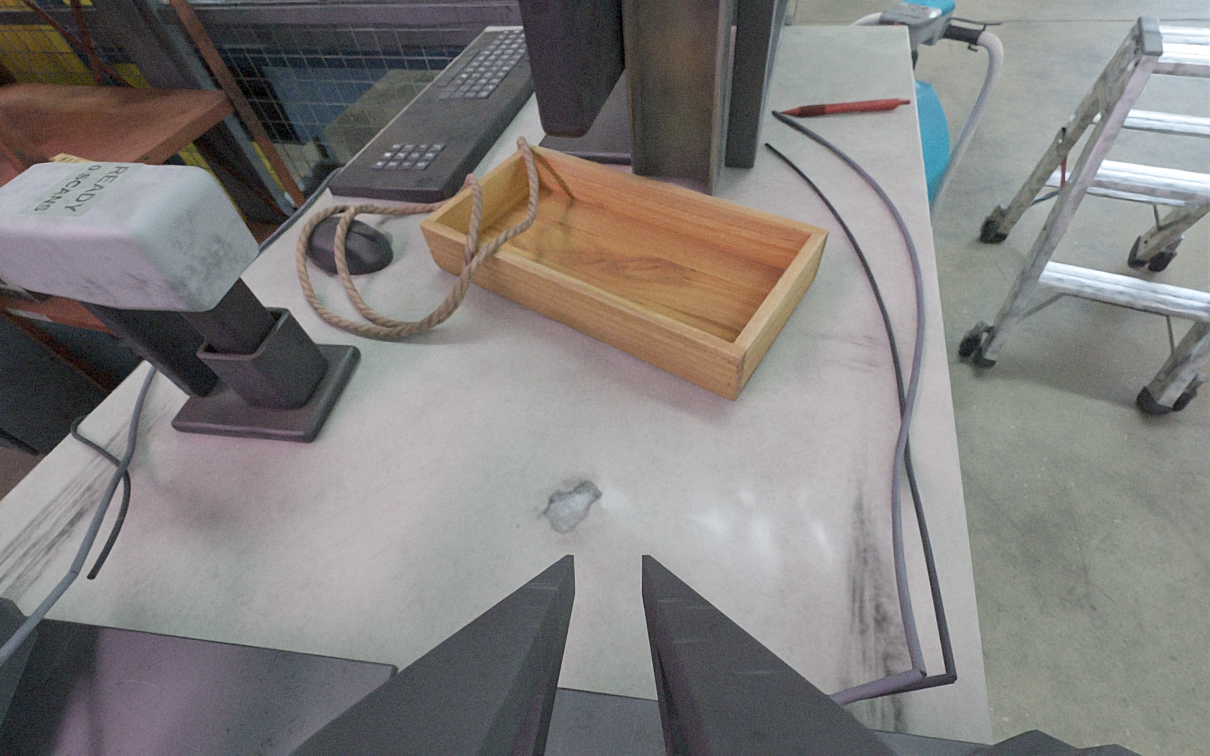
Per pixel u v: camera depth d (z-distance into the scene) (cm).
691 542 32.6
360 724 5.9
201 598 33.6
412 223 57.0
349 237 51.1
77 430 43.4
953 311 174.1
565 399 40.4
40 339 157.2
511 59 76.4
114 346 178.8
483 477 36.9
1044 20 298.1
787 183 54.7
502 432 39.1
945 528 31.6
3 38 156.3
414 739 5.7
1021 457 140.8
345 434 40.4
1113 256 182.0
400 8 100.7
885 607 29.3
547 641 8.8
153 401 44.6
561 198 55.1
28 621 26.6
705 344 35.4
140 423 43.2
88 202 28.3
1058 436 143.4
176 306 30.9
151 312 37.8
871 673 27.5
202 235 30.6
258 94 192.6
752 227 44.2
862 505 32.8
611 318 39.8
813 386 38.8
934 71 274.6
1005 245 190.6
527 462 37.3
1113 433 142.4
